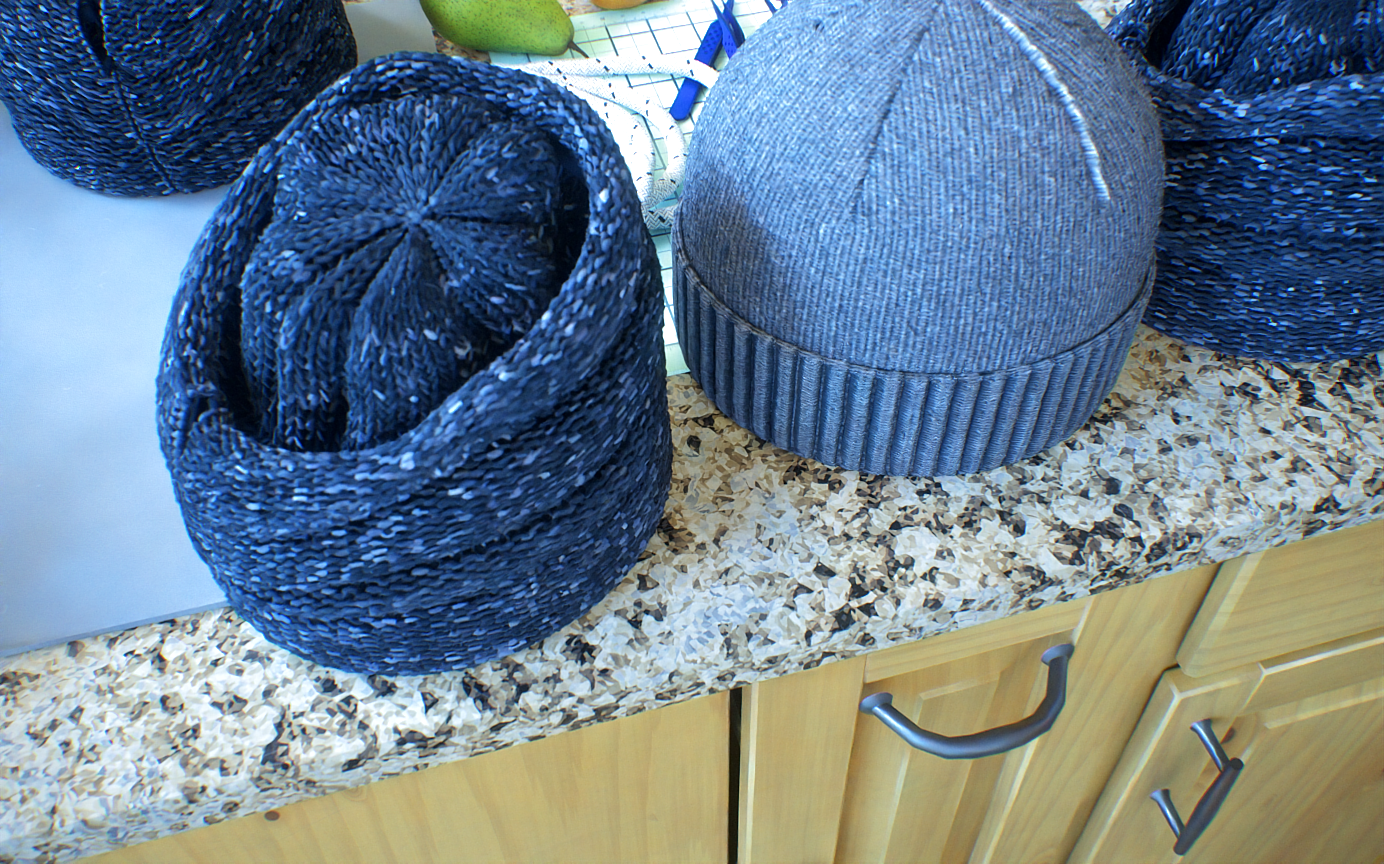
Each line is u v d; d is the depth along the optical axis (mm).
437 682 513
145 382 610
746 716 634
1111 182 485
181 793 486
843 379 528
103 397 605
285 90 691
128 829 490
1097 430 591
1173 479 573
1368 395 603
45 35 631
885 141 469
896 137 468
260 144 698
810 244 493
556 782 658
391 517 438
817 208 485
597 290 432
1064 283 498
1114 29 625
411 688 511
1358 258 563
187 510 503
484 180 450
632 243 452
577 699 512
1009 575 542
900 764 720
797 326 522
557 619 514
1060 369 530
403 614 481
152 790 485
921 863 839
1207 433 589
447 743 508
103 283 654
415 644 490
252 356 473
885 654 608
